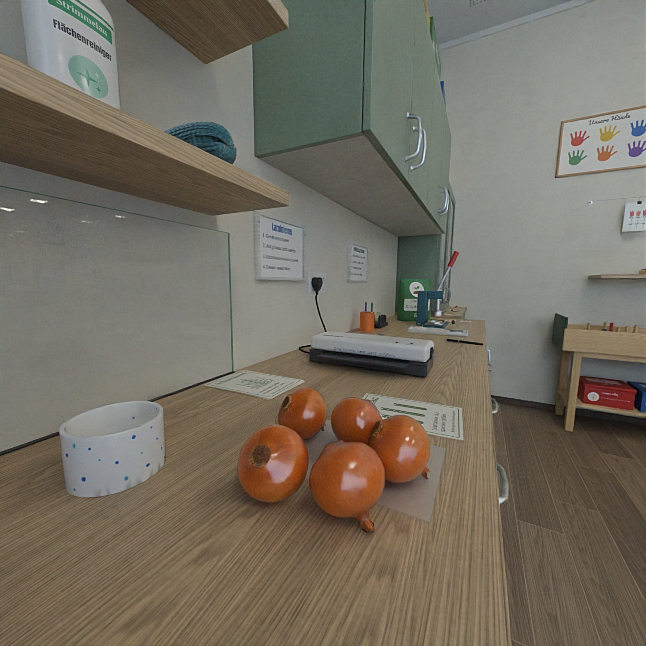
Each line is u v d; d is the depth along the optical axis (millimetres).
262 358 930
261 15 551
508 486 540
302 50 739
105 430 419
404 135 956
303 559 266
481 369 866
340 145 766
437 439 473
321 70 723
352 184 1067
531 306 2738
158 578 249
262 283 905
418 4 994
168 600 232
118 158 389
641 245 2373
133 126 342
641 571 1220
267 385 704
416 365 779
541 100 2548
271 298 949
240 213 805
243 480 319
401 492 353
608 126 2377
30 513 317
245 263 834
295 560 265
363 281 1628
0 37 401
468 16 2533
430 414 561
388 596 236
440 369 861
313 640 207
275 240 933
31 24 338
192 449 438
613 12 2305
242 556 269
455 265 2982
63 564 261
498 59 2649
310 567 259
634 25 2264
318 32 716
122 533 292
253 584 244
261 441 330
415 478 378
